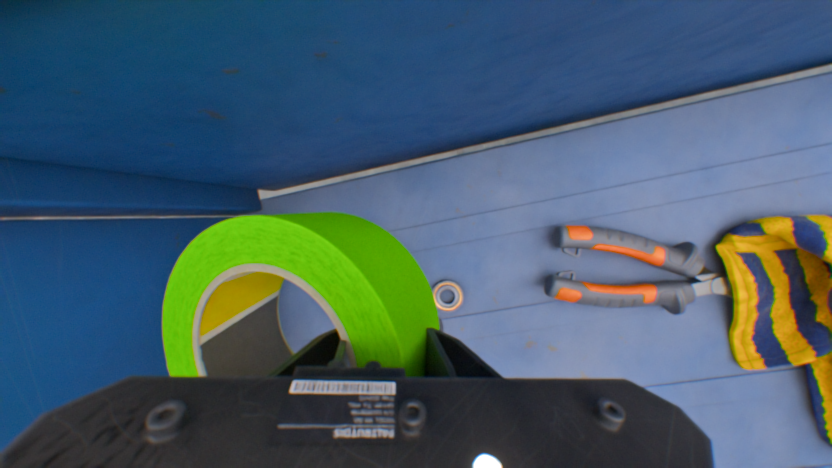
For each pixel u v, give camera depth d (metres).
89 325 0.165
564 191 0.273
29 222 0.149
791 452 0.274
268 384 0.054
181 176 0.204
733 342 0.266
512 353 0.292
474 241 0.286
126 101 0.106
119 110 0.110
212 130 0.143
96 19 0.071
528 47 0.125
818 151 0.248
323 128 0.169
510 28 0.108
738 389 0.272
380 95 0.142
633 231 0.270
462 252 0.288
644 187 0.265
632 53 0.152
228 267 0.120
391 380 0.058
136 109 0.112
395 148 0.244
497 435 0.051
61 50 0.078
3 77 0.083
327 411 0.051
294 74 0.110
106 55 0.083
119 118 0.116
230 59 0.095
